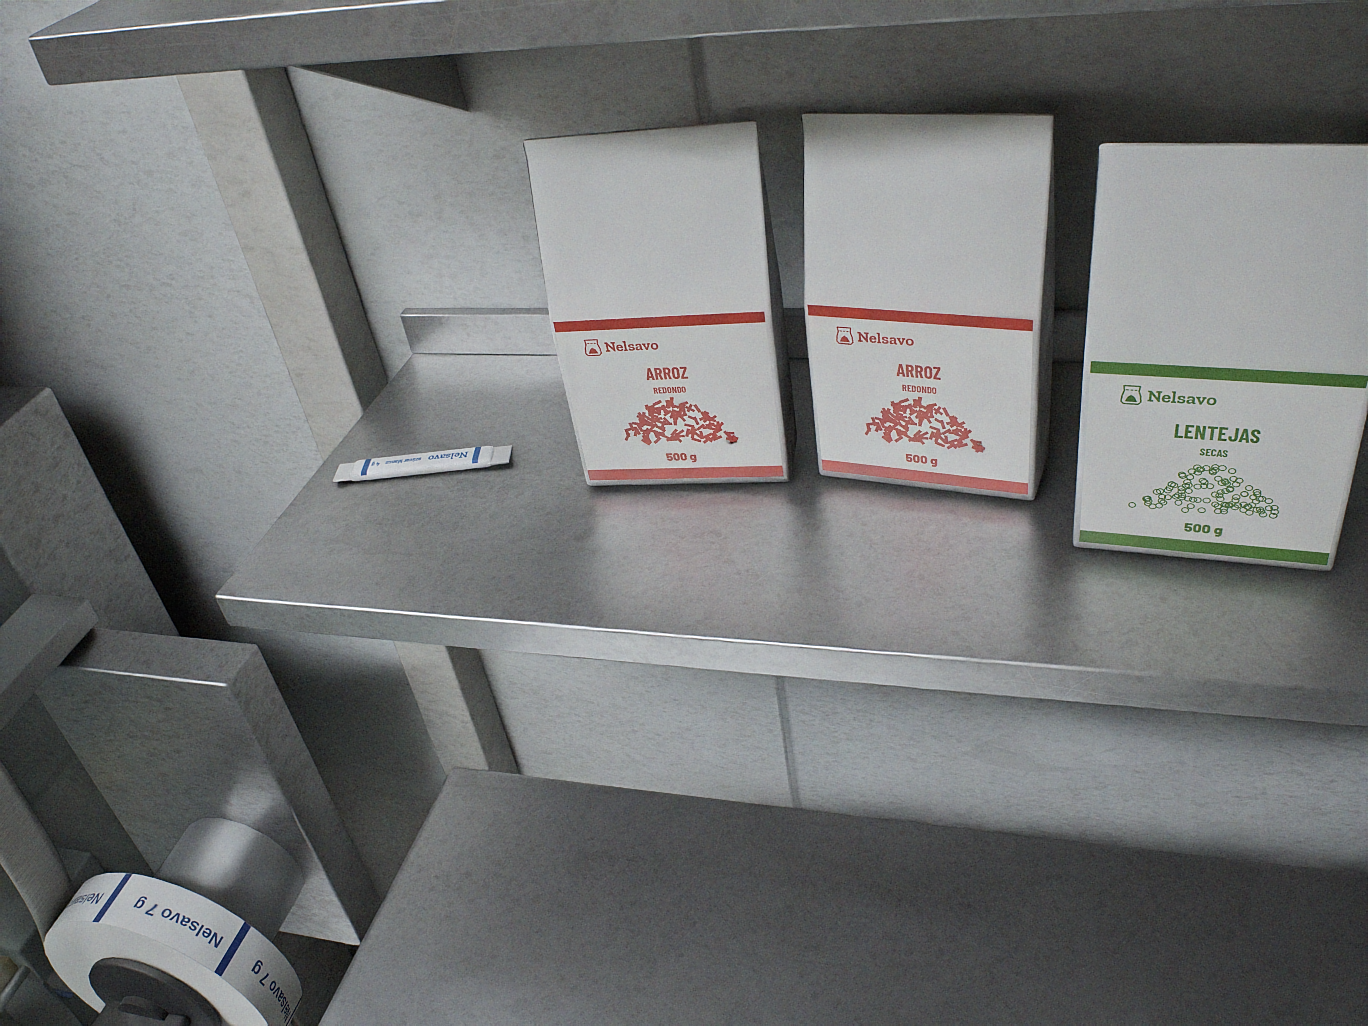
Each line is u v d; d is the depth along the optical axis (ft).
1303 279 1.554
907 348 1.903
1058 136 2.100
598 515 2.143
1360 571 1.767
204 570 3.464
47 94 2.595
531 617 1.951
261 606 2.097
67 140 2.657
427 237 2.569
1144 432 1.722
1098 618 1.770
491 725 3.456
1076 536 1.872
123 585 3.124
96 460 3.294
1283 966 1.955
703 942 2.149
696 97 2.228
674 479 2.161
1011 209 1.751
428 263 2.610
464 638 2.006
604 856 2.328
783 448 2.085
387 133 2.440
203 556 3.426
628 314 1.979
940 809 3.267
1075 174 2.132
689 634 1.868
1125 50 1.985
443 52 1.523
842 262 1.883
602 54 2.223
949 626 1.801
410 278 2.646
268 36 1.570
